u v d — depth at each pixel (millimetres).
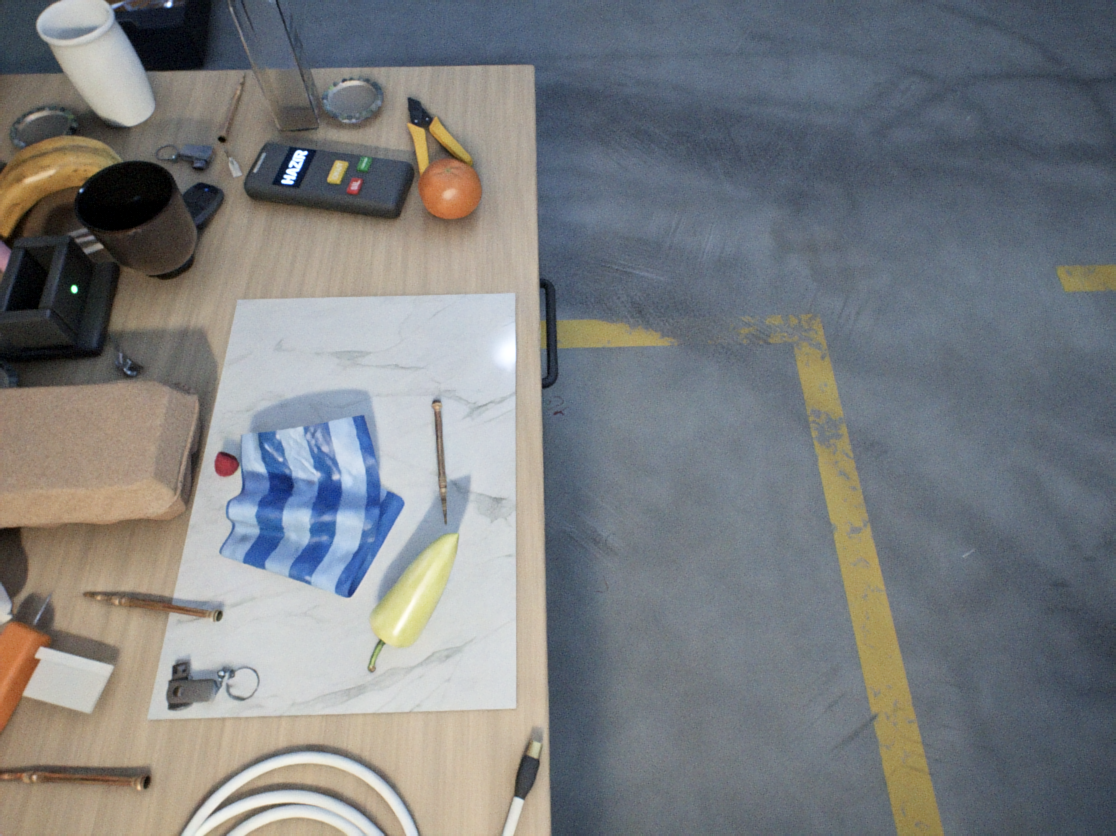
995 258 1927
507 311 739
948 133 2146
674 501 1608
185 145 841
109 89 815
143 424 602
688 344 1800
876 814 1325
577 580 1526
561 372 1763
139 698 569
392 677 574
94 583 611
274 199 800
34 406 610
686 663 1448
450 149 837
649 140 2132
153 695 568
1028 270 1908
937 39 2346
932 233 1967
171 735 557
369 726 560
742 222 1985
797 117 2178
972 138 2136
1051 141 2130
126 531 632
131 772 545
